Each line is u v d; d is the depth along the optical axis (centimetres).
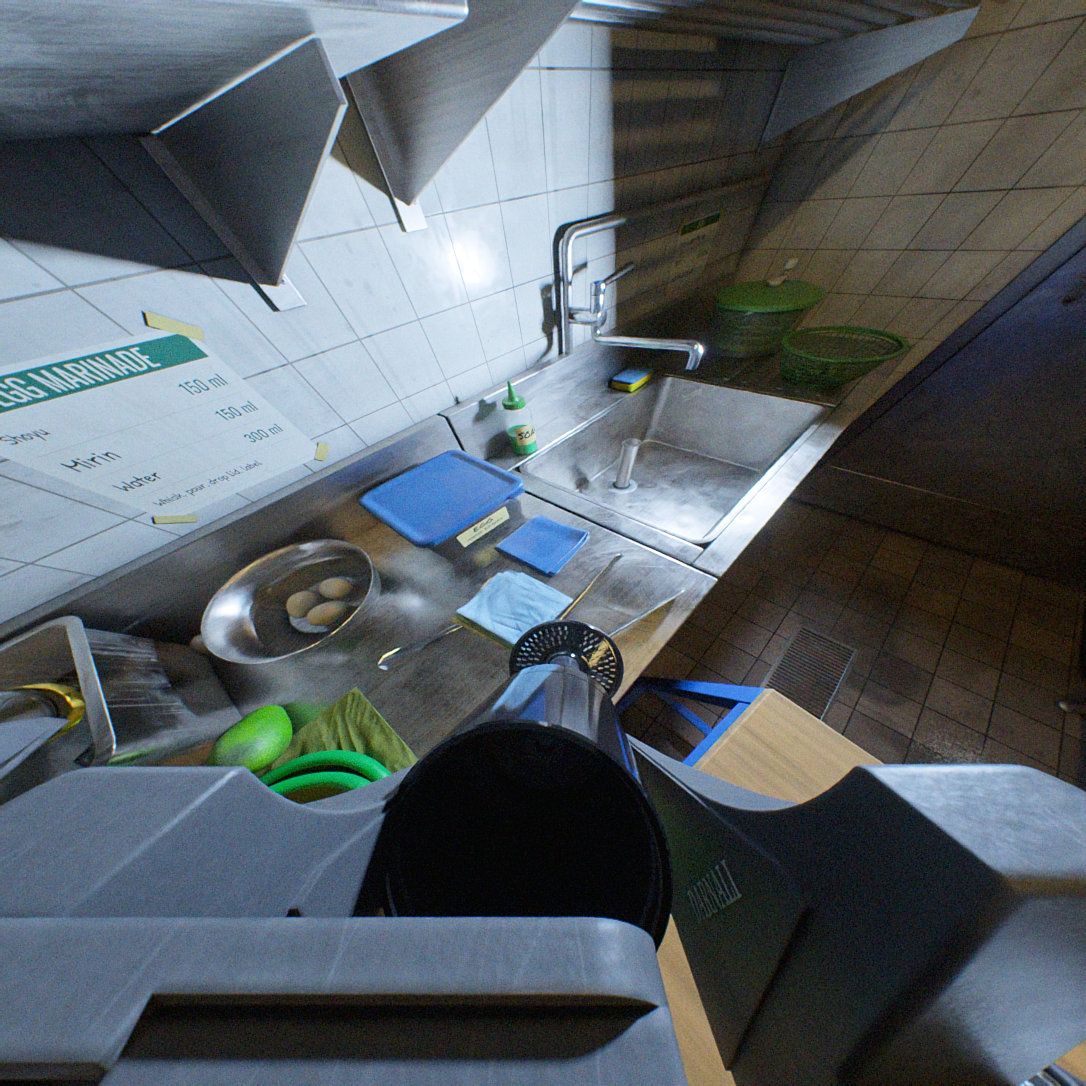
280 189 19.1
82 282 23.6
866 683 96.5
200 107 17.4
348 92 26.2
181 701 33.0
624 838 6.9
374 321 38.2
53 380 25.4
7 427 25.4
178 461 34.1
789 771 29.2
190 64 12.6
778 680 99.1
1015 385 79.6
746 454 88.1
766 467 87.2
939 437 96.9
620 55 37.7
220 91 16.0
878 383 70.8
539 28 18.5
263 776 32.2
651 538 48.9
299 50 12.2
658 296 74.8
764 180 69.9
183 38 10.7
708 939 5.7
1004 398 82.5
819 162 69.7
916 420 96.7
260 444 38.3
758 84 54.5
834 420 63.6
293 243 23.1
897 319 82.0
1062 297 66.1
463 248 39.6
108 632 34.6
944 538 120.9
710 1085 19.9
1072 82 50.4
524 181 39.4
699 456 96.9
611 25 33.0
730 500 84.1
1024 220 61.8
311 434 41.6
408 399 47.9
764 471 88.2
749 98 55.1
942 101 57.2
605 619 41.1
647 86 42.1
